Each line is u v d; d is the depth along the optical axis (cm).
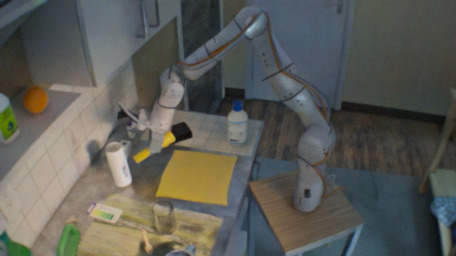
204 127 153.1
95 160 135.6
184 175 128.7
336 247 201.8
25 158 68.3
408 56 278.2
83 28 80.6
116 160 115.9
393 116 314.5
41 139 73.6
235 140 140.3
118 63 99.4
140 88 171.9
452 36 254.5
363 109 318.9
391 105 309.0
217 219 111.8
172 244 103.5
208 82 318.3
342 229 115.4
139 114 117.3
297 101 104.9
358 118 313.7
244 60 321.2
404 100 302.5
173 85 105.0
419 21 257.8
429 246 193.2
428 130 296.3
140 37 107.1
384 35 274.4
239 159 136.1
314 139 105.0
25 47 88.4
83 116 126.1
